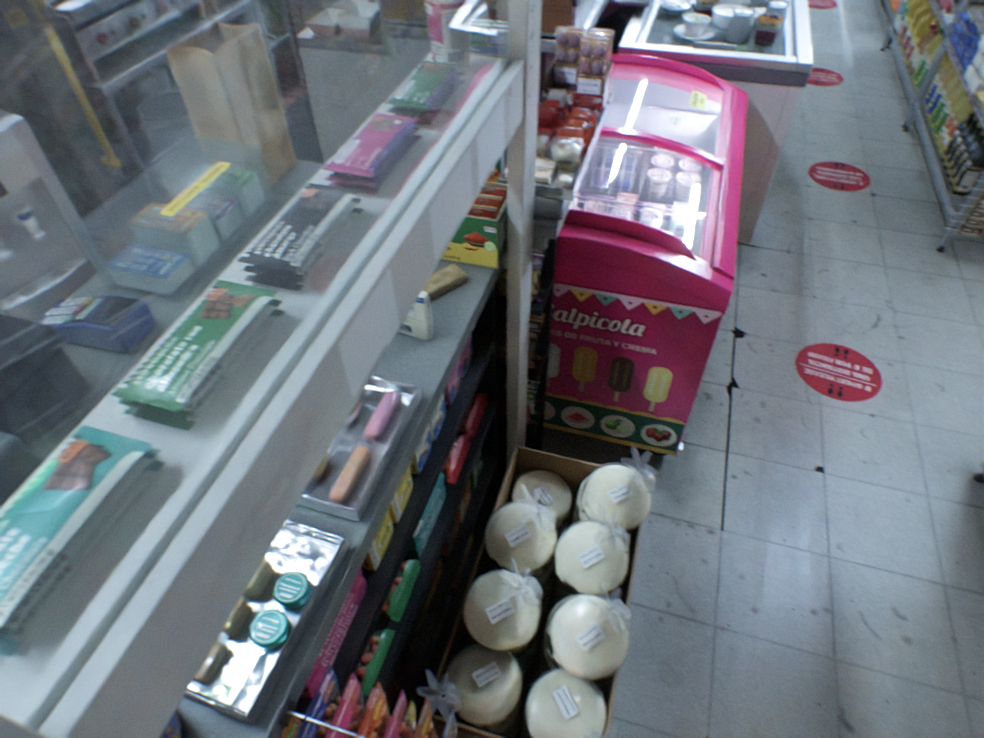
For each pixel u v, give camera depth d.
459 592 1.737
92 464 0.443
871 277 2.734
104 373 1.088
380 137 0.761
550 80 1.567
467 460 1.487
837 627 1.723
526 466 1.519
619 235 1.537
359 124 2.499
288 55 4.135
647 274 1.536
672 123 1.941
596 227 1.565
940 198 3.142
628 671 1.655
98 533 0.436
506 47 1.413
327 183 0.760
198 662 0.469
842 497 1.997
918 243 2.893
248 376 0.545
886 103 3.862
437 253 0.790
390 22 2.204
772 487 2.027
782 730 1.555
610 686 1.177
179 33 3.197
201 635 0.465
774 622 1.735
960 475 2.045
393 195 0.739
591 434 2.036
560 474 1.501
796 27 2.430
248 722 0.703
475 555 1.810
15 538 0.403
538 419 1.868
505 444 2.076
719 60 2.271
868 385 2.313
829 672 1.644
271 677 0.723
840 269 2.775
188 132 3.338
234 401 0.526
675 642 1.703
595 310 1.667
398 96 0.843
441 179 0.761
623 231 1.551
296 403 0.530
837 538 1.902
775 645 1.693
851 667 1.652
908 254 2.839
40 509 0.417
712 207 1.720
